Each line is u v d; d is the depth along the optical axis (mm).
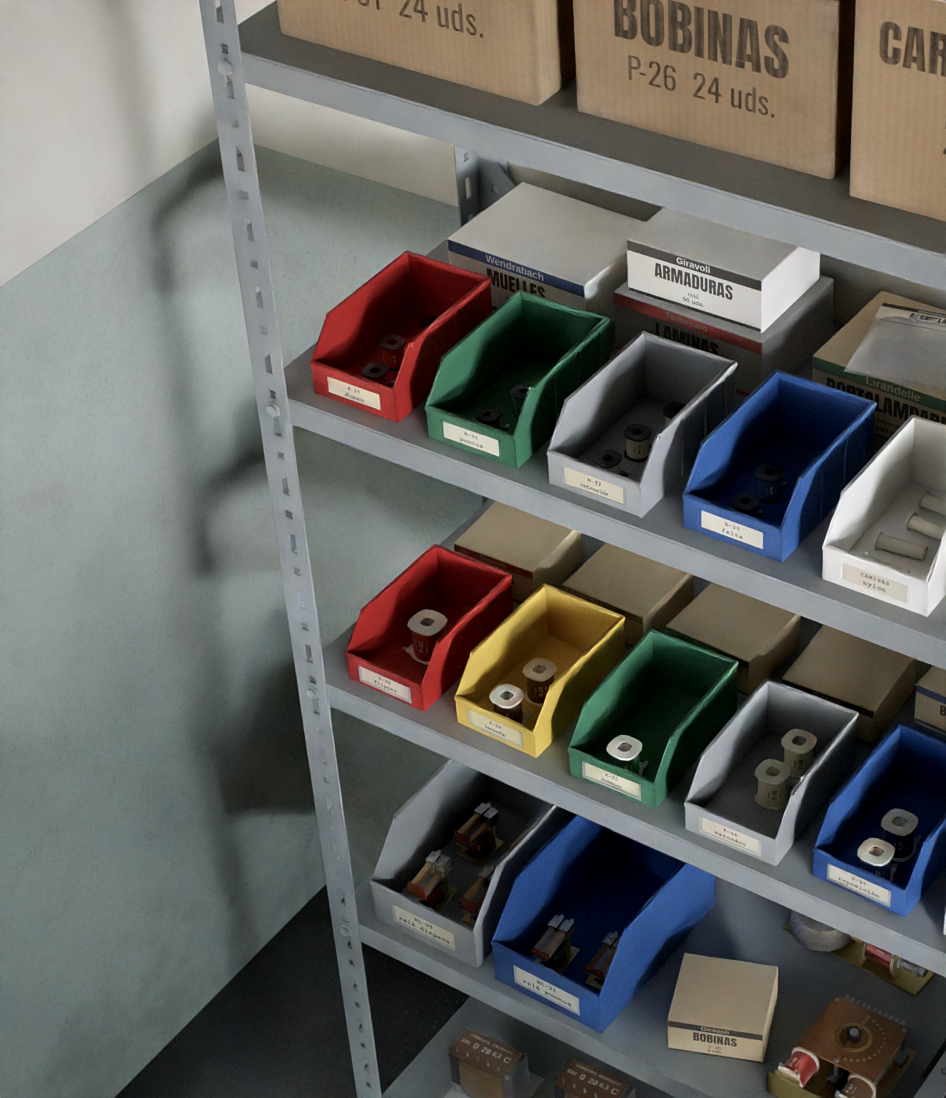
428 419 2402
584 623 2708
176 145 2865
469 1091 3195
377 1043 3461
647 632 2639
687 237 2423
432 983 3539
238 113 2290
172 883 3362
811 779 2475
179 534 3115
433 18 2146
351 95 2195
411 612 2785
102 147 2762
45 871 3116
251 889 3535
